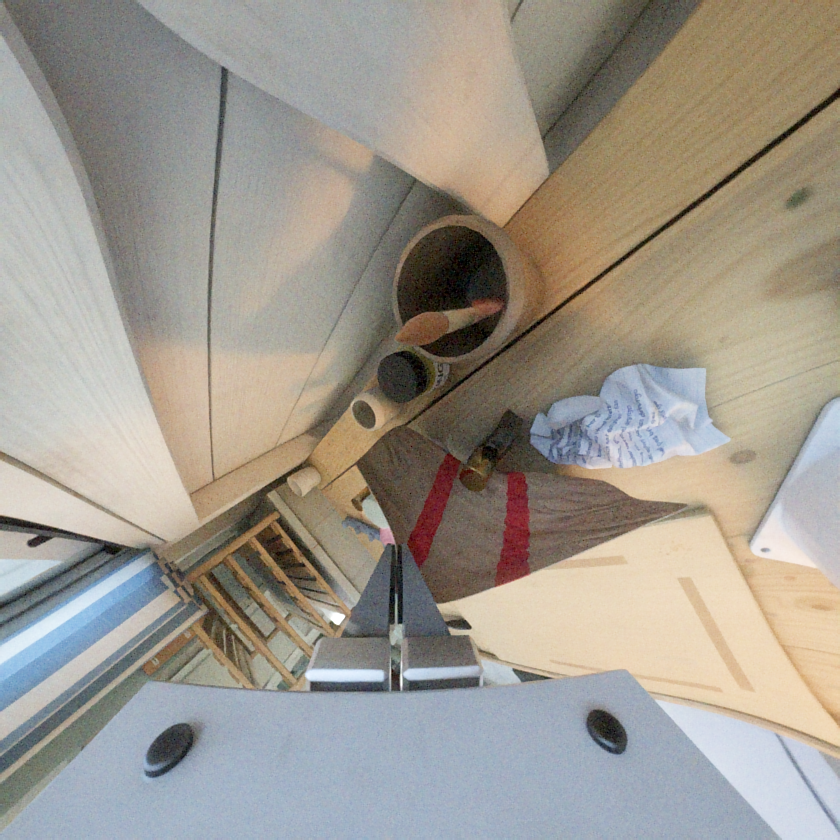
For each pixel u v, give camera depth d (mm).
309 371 276
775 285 106
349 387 436
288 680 405
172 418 178
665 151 107
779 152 91
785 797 510
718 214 107
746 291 113
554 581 274
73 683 168
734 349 126
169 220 80
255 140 76
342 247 150
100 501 121
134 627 200
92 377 66
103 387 72
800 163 90
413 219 167
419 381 196
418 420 289
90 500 119
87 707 200
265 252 119
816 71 83
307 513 552
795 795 506
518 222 157
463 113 71
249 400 239
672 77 96
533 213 150
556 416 187
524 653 380
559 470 222
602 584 239
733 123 93
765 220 100
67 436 75
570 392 188
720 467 152
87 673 174
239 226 99
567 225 144
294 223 115
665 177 111
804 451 122
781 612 164
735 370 129
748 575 167
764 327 115
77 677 169
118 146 57
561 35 104
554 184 138
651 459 148
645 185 117
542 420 205
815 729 180
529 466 237
